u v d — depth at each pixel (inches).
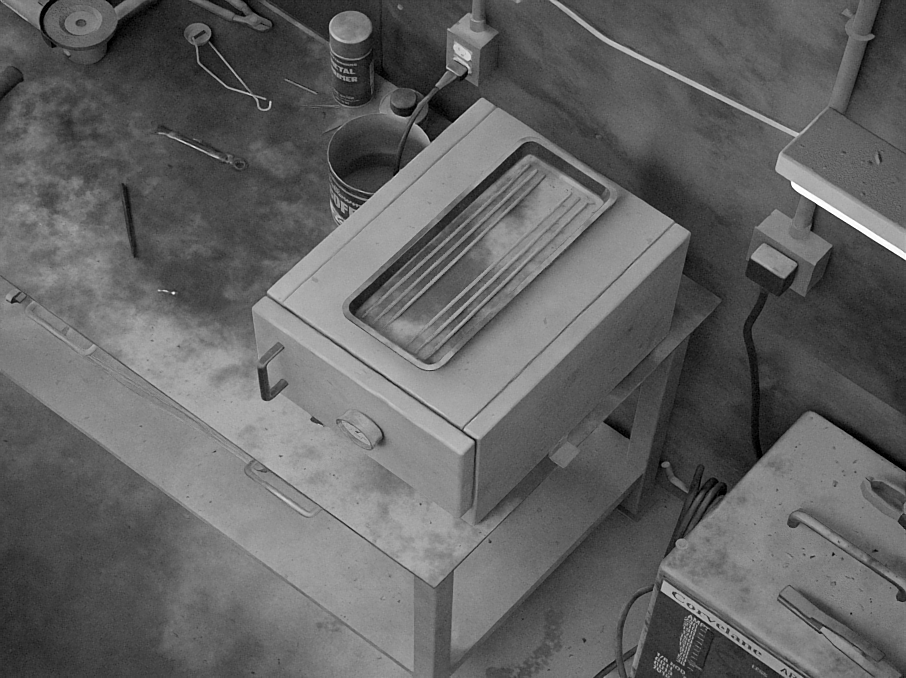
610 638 179.26
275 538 173.35
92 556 181.74
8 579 180.81
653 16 132.42
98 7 158.01
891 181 84.42
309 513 150.13
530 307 136.19
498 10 143.23
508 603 171.28
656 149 143.65
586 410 147.15
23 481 184.51
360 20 152.40
